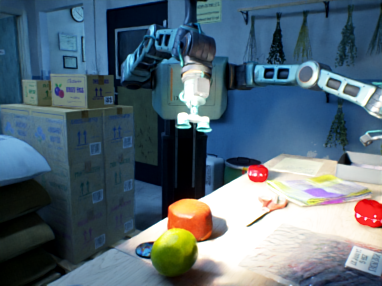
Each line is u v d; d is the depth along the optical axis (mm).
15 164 1499
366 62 2262
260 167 977
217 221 711
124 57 3622
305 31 2334
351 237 648
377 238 645
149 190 3456
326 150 2504
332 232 668
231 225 693
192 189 1624
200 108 1352
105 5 3637
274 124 2713
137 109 3610
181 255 474
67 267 1828
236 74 1381
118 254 571
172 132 1561
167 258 475
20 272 1612
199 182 1622
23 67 4420
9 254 1519
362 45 2261
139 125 3630
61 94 1919
